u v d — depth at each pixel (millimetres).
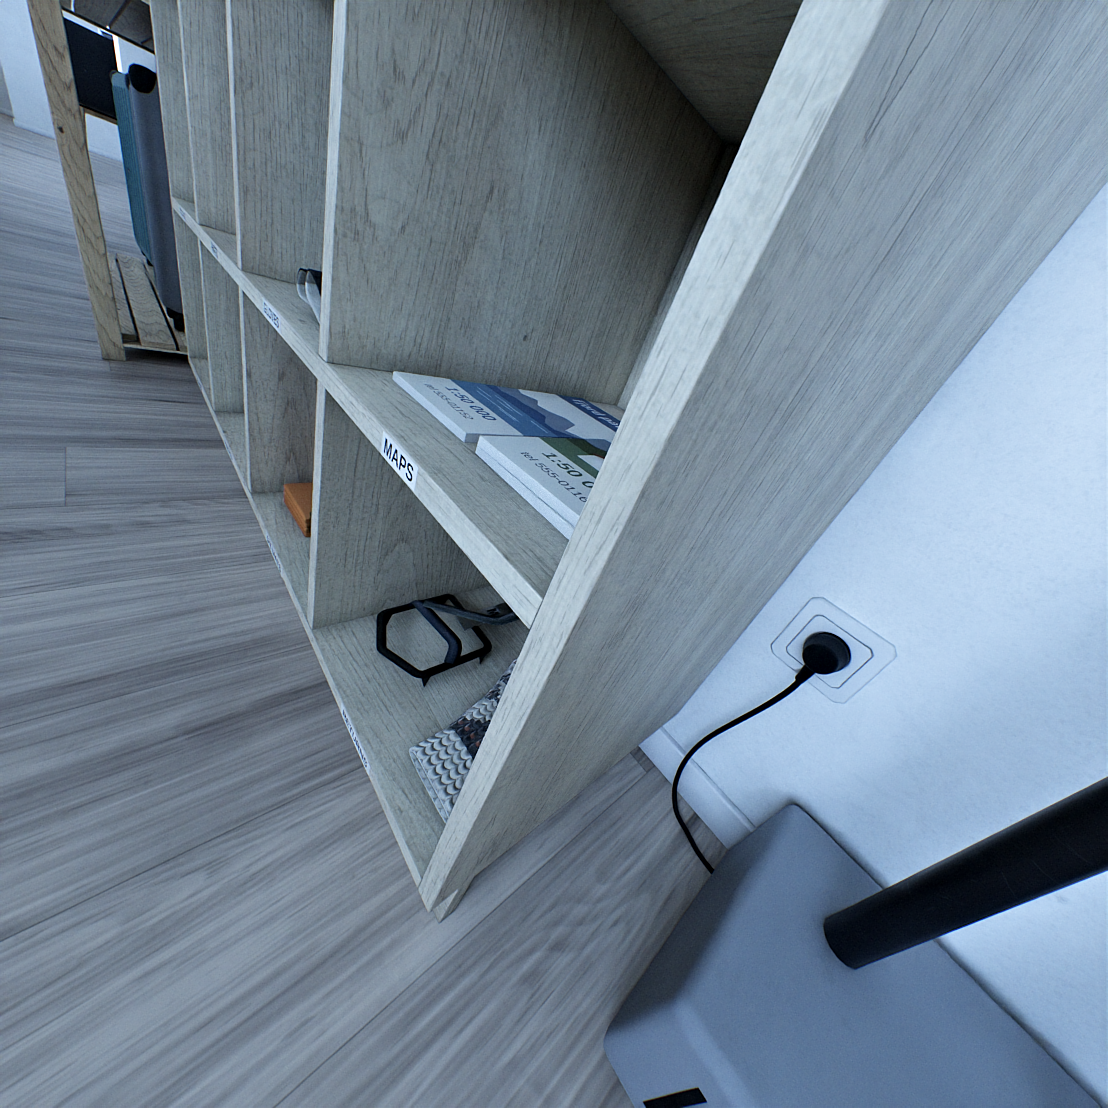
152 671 480
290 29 388
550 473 244
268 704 493
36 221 1755
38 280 1268
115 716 433
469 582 582
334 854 401
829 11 82
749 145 95
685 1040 271
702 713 546
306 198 462
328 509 384
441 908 373
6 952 297
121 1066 277
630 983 397
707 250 104
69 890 330
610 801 535
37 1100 258
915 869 403
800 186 91
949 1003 332
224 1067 289
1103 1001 327
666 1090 290
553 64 290
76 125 809
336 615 466
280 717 486
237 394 768
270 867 379
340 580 441
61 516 610
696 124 383
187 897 347
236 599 594
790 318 122
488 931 393
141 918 330
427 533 478
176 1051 288
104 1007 292
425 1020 336
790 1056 274
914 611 377
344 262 283
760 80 302
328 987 333
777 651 459
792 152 89
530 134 306
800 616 438
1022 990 359
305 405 585
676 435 121
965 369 333
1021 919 354
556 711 209
